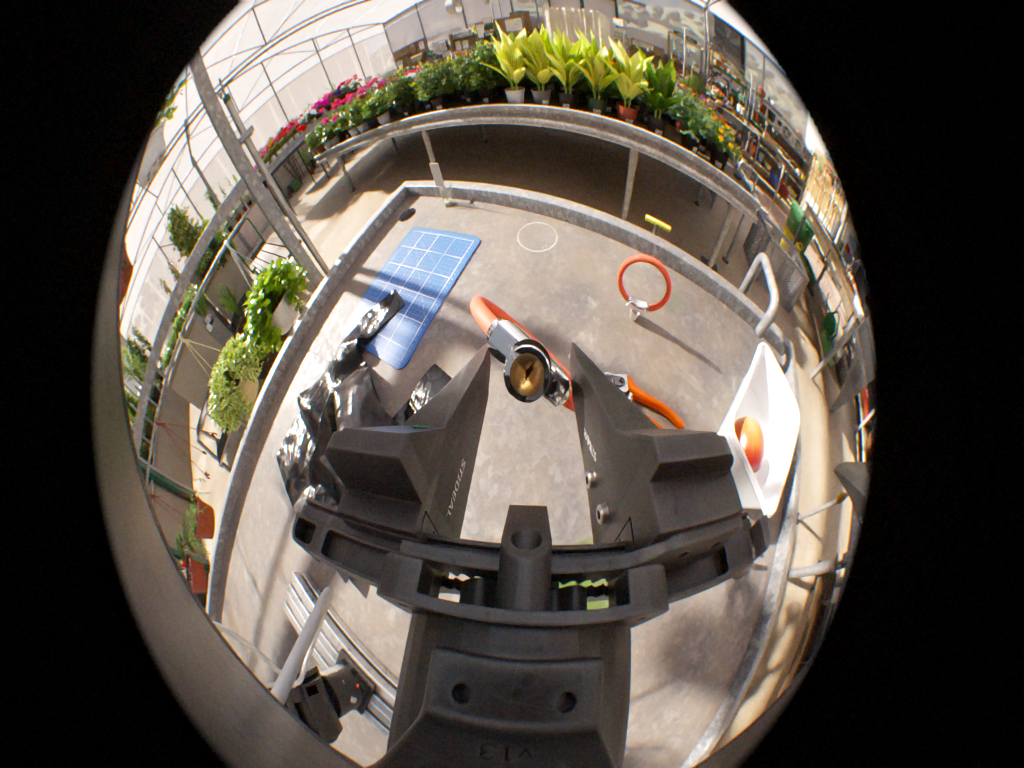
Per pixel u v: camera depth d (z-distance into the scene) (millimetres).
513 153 2070
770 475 187
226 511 385
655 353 347
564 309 409
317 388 447
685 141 733
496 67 1029
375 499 67
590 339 380
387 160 2801
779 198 1372
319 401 430
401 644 269
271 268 544
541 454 335
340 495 349
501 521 314
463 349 419
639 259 291
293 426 434
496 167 1991
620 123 868
